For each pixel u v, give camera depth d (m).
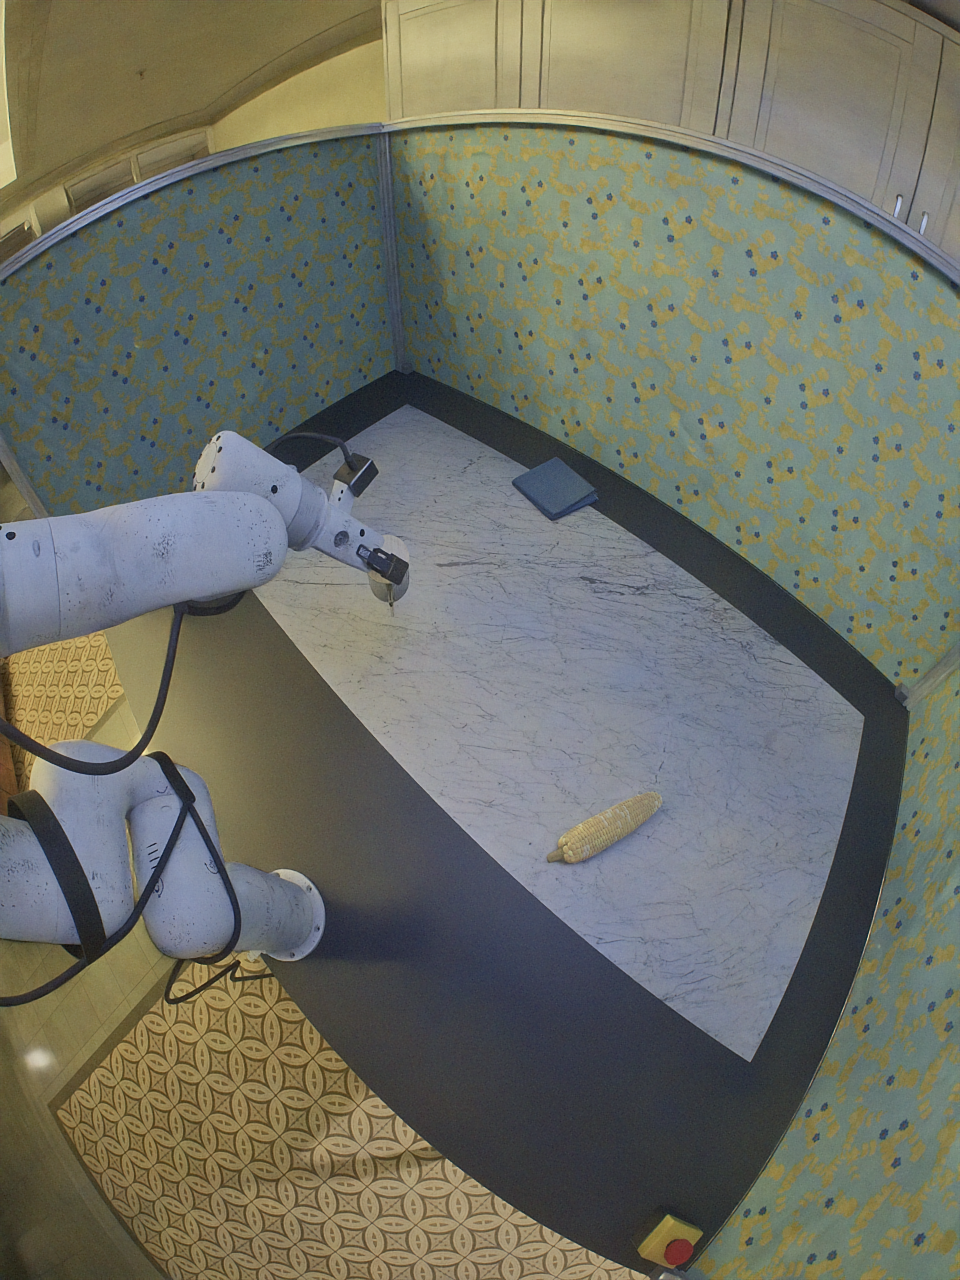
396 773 0.655
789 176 0.364
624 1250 0.238
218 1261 0.406
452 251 0.940
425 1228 0.642
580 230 0.706
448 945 0.521
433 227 0.921
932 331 0.341
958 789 0.403
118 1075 0.766
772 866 0.550
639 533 0.935
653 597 0.837
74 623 0.223
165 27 0.480
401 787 0.644
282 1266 0.466
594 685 0.735
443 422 1.161
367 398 1.251
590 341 0.868
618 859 0.580
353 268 1.007
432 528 0.933
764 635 0.789
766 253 0.495
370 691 0.728
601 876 0.568
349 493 0.508
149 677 0.732
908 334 0.380
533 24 0.519
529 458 1.073
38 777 0.219
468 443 1.104
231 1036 0.962
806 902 0.508
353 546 0.502
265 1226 0.563
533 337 0.965
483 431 1.138
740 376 0.676
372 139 0.774
